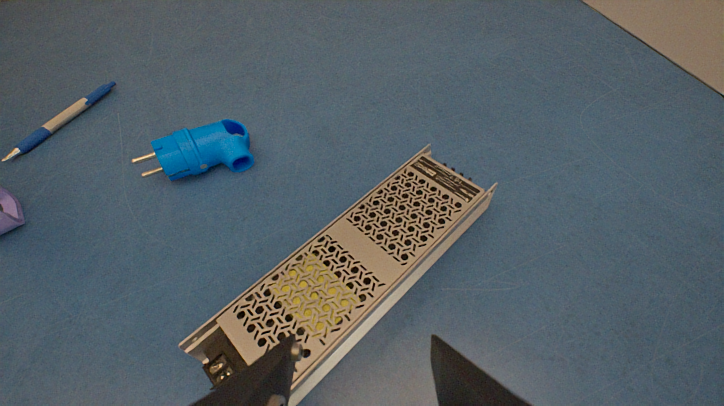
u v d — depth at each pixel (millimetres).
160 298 233
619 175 277
